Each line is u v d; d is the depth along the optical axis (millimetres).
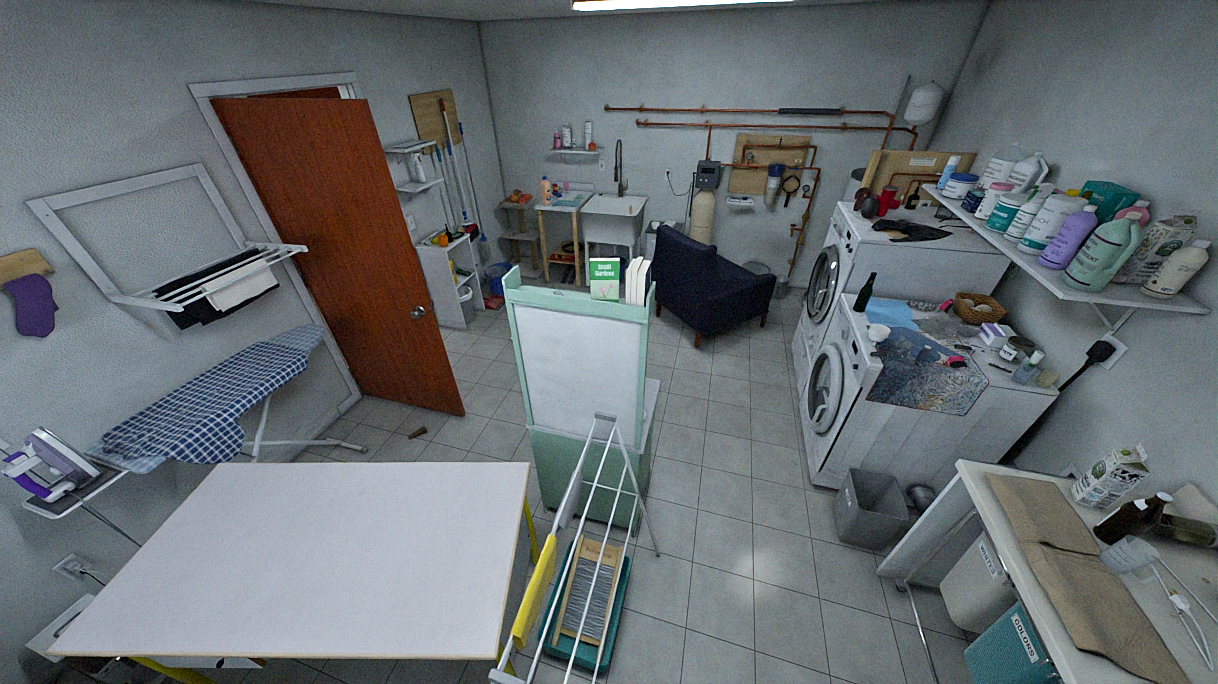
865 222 2406
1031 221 1731
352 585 1330
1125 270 1484
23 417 1556
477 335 3784
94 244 1667
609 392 1614
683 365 3365
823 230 3986
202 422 1756
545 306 1440
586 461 1913
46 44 1477
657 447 2684
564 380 1650
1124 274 1457
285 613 1268
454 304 3698
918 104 3006
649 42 3522
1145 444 1460
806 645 1786
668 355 3478
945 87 3140
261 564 1392
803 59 3289
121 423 1768
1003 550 1244
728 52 3403
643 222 4476
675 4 2115
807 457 2551
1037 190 1682
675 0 2075
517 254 4921
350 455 2686
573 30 3633
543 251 4378
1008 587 1403
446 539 1449
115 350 1774
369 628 1230
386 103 2959
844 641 1795
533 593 1124
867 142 3481
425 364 2691
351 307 2572
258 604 1290
